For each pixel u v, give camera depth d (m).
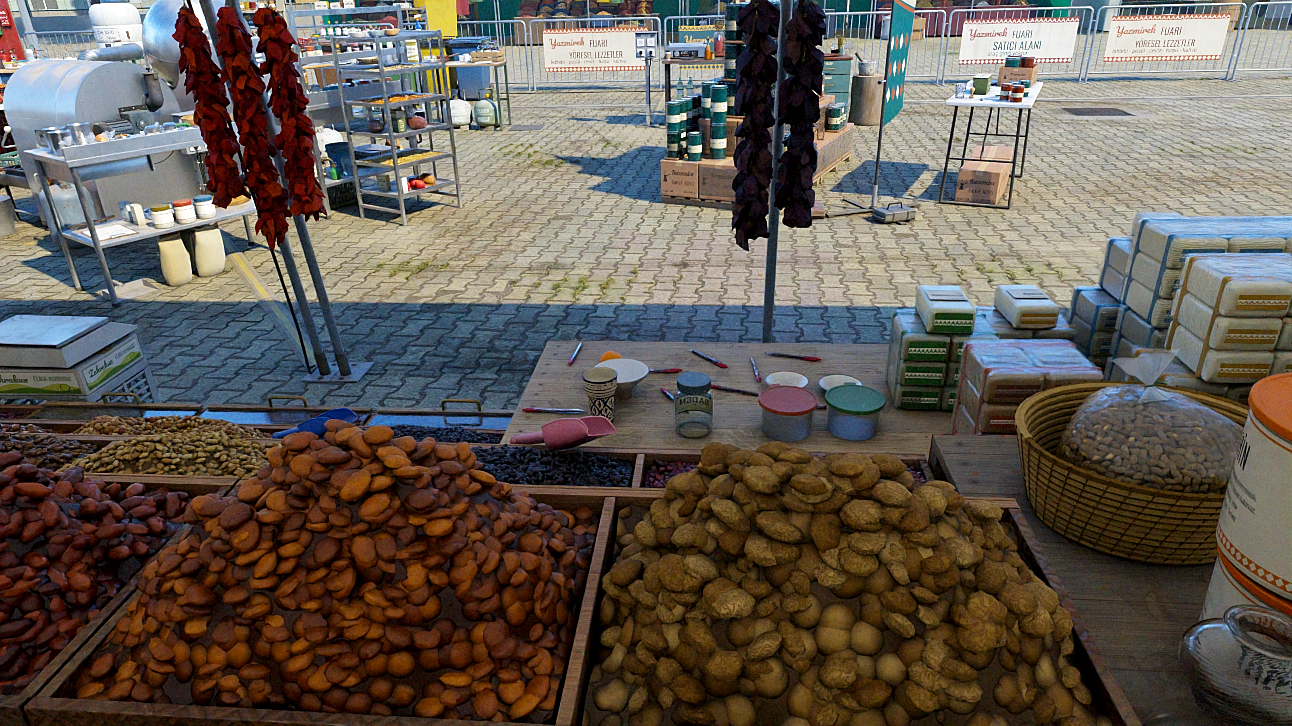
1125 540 1.099
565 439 1.425
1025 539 0.949
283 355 4.096
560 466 1.403
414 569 0.762
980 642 0.698
